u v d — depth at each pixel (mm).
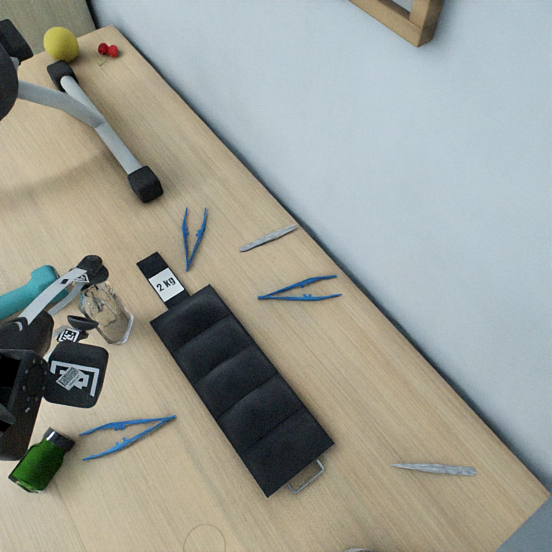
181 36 833
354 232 683
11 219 820
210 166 871
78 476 607
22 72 1021
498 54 347
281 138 718
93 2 1198
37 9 1147
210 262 766
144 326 711
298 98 614
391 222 587
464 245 494
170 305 722
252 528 573
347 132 562
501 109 369
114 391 662
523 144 370
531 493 585
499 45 342
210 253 775
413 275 610
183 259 770
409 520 573
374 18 404
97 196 841
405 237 579
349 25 462
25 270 767
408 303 661
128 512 585
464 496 585
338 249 759
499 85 360
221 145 897
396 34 418
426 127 448
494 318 517
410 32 379
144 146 900
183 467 610
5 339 398
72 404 419
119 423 636
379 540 563
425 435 623
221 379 638
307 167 697
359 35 458
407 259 602
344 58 495
